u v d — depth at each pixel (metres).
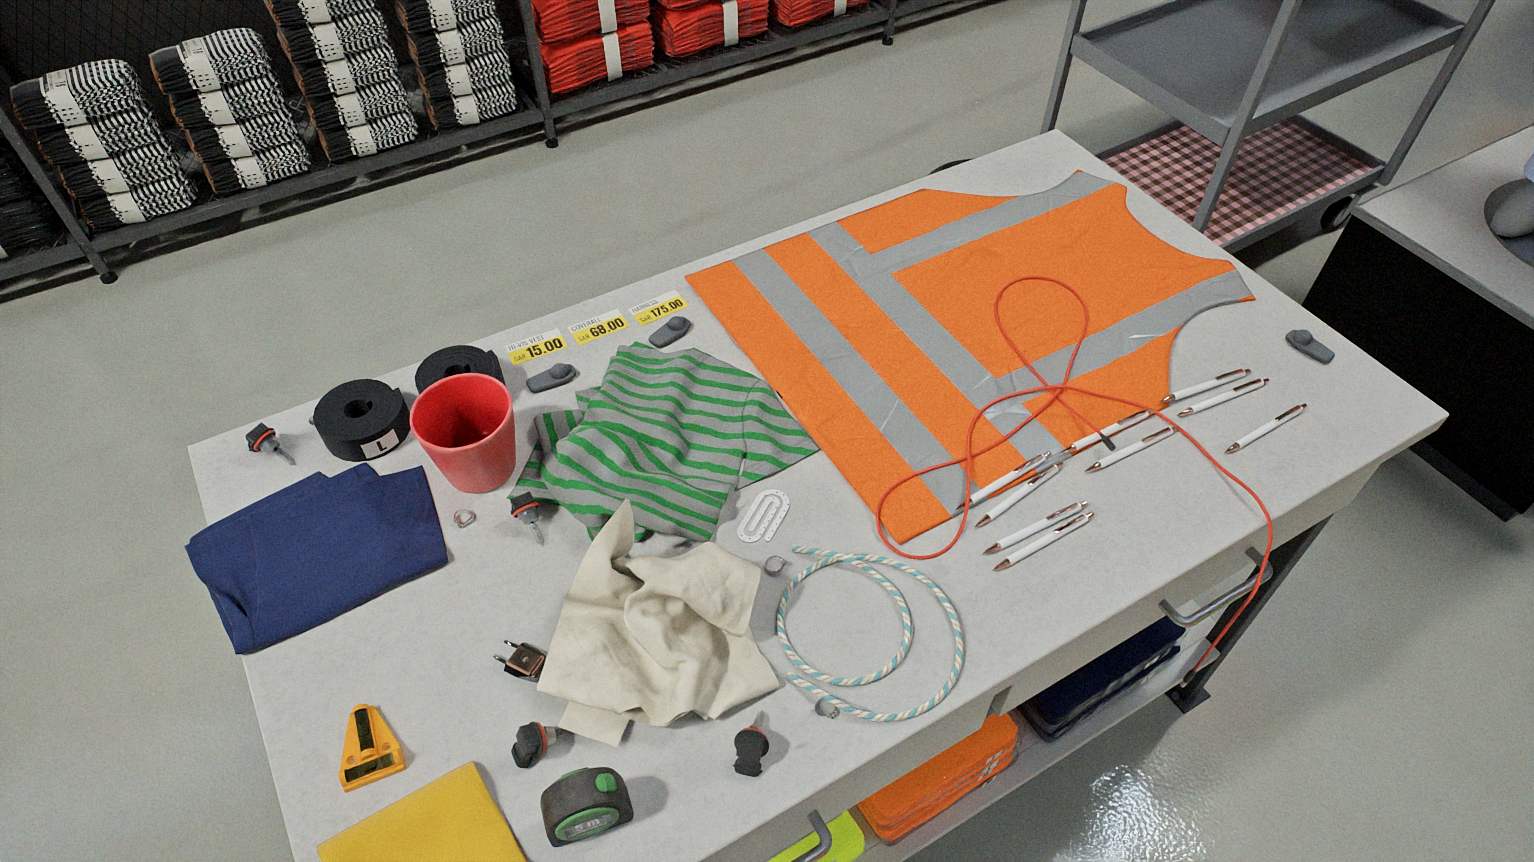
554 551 1.022
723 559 0.925
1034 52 3.232
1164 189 2.489
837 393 1.163
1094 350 1.213
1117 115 2.989
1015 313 1.256
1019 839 1.595
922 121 2.962
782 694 0.920
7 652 1.802
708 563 0.917
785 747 0.887
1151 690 1.560
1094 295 1.278
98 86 2.182
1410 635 1.840
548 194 2.715
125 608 1.863
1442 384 1.997
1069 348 1.215
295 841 0.831
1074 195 1.417
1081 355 1.207
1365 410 1.157
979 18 3.380
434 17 2.470
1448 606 1.881
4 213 2.277
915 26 3.341
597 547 0.914
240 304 2.418
